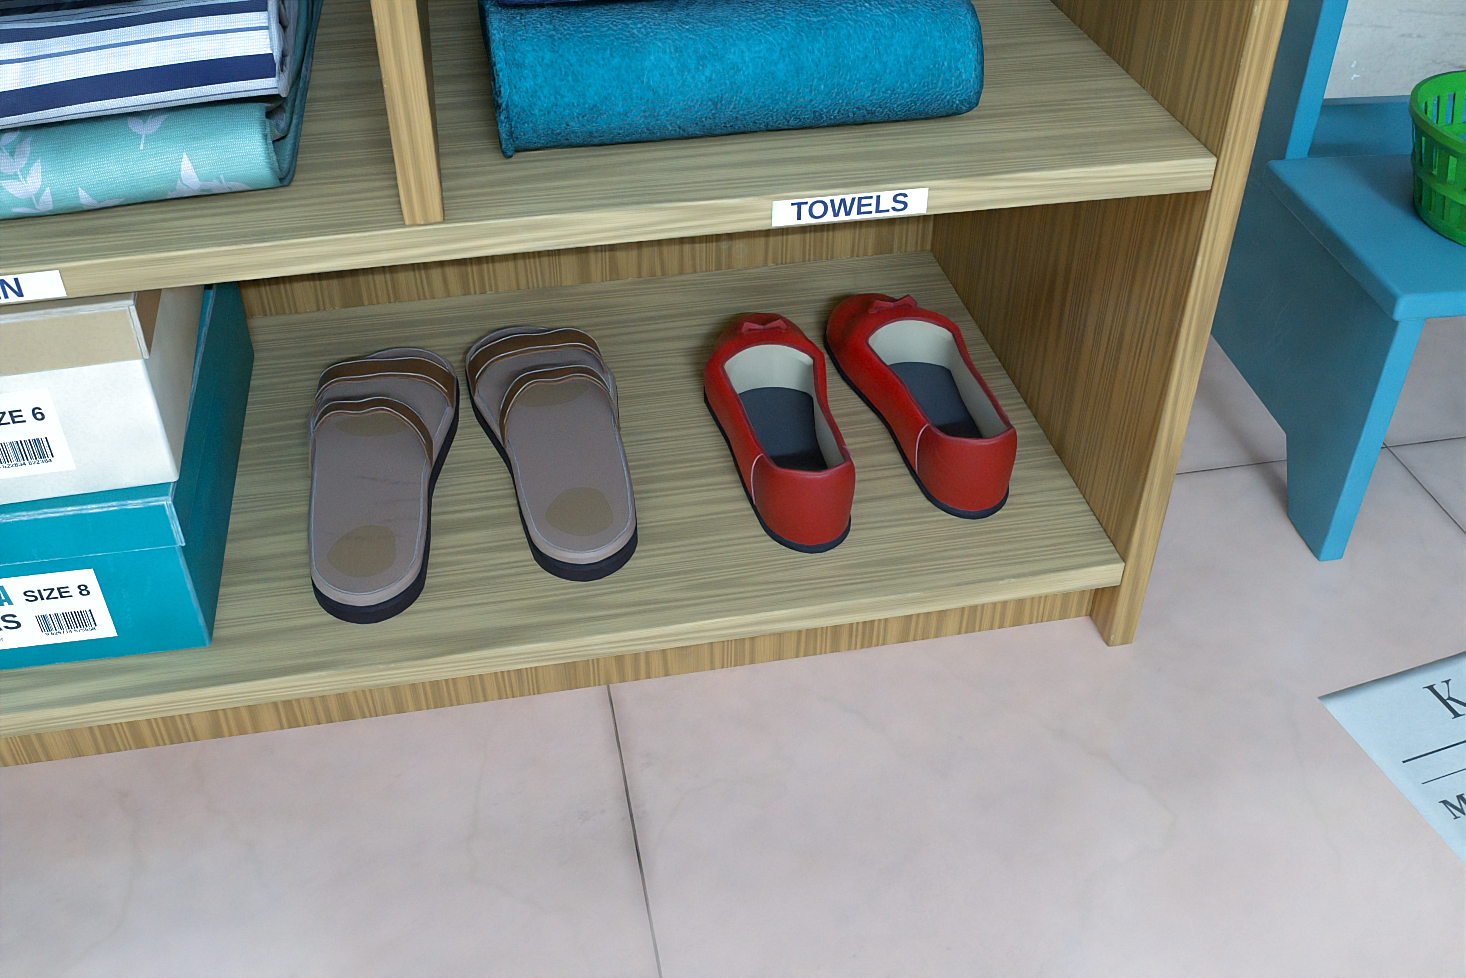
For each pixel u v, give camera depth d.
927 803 0.799
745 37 0.645
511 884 0.755
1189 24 0.699
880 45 0.659
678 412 0.974
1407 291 0.814
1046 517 0.887
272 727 0.836
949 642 0.900
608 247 1.094
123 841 0.774
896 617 0.883
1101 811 0.794
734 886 0.755
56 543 0.727
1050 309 0.921
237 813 0.790
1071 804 0.798
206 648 0.794
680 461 0.931
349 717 0.843
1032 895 0.751
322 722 0.841
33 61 0.579
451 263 1.076
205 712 0.818
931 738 0.837
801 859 0.769
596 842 0.777
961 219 1.070
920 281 1.113
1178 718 0.849
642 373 1.011
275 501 0.896
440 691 0.845
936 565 0.852
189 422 0.781
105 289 0.615
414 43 0.579
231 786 0.805
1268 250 0.990
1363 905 0.744
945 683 0.872
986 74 0.766
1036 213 0.924
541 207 0.643
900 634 0.893
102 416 0.698
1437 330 1.194
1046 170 0.675
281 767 0.817
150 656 0.788
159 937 0.726
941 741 0.835
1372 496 1.017
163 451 0.719
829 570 0.848
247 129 0.620
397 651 0.793
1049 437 0.950
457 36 0.807
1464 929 0.732
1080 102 0.738
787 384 0.979
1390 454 1.056
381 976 0.711
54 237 0.622
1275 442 1.067
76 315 0.658
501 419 0.917
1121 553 0.858
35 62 0.579
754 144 0.695
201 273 0.620
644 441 0.948
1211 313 0.745
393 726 0.842
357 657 0.789
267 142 0.627
